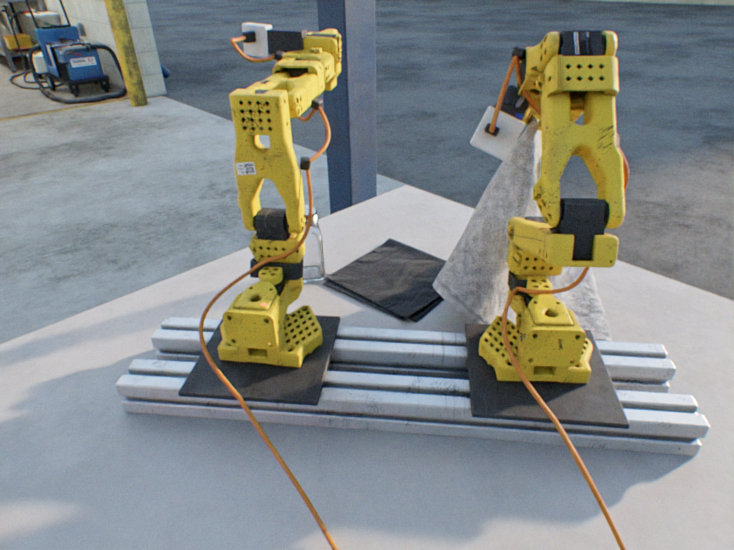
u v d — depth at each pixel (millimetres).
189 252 2404
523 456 484
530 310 483
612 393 488
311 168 3333
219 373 479
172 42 8356
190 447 500
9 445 507
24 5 6873
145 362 545
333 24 1455
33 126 4255
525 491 453
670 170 3190
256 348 537
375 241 853
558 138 400
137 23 4777
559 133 400
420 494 452
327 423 514
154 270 2270
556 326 463
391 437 506
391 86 5365
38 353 624
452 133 3930
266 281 531
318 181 3138
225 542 418
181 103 4870
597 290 703
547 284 512
